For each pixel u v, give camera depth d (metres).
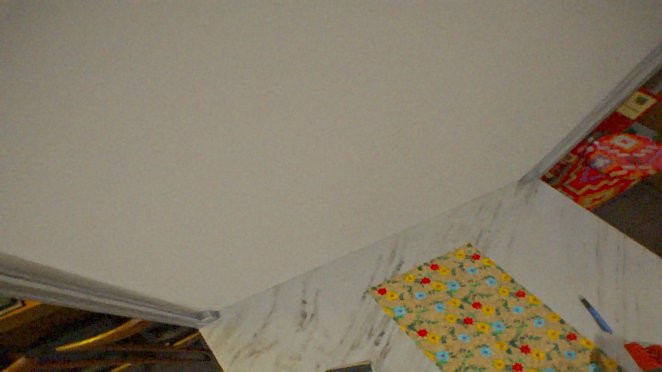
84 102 0.133
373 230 0.462
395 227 0.498
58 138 0.142
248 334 0.457
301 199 0.287
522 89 0.287
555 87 0.312
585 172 1.060
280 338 0.453
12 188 0.153
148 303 0.338
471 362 0.425
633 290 0.470
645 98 1.044
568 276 0.484
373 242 0.518
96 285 0.264
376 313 0.466
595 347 0.429
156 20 0.119
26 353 0.837
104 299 0.269
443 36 0.189
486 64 0.231
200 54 0.137
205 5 0.121
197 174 0.200
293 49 0.154
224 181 0.218
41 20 0.105
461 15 0.180
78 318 0.861
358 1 0.147
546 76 0.285
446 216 0.544
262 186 0.243
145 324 0.555
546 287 0.477
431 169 0.357
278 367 0.434
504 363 0.423
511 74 0.257
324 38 0.156
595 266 0.491
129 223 0.213
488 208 0.550
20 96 0.121
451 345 0.436
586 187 1.094
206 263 0.318
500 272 0.487
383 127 0.244
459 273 0.488
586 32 0.251
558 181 1.184
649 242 1.349
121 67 0.128
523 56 0.242
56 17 0.106
